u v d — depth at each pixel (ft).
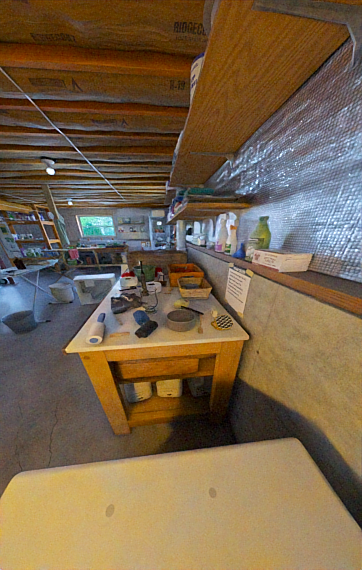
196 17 2.006
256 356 2.087
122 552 0.727
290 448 1.065
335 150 1.361
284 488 0.900
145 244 18.065
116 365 2.391
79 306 8.534
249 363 2.276
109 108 3.381
